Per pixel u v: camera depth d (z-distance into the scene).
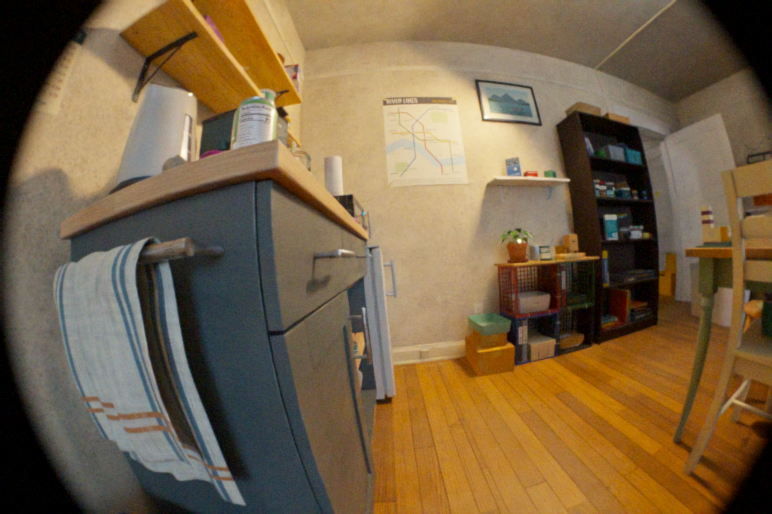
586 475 0.570
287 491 0.248
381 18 1.466
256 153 0.212
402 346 1.866
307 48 1.693
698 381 0.477
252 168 0.212
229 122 0.481
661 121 1.866
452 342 1.879
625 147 1.648
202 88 0.562
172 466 0.192
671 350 1.159
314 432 0.270
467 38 1.725
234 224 0.233
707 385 0.674
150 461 0.146
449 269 1.866
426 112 1.804
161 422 0.158
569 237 1.742
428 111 1.805
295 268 0.294
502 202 1.864
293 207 0.298
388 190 1.822
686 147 1.655
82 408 0.200
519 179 1.691
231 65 0.514
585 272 1.763
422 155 1.820
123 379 0.144
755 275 0.264
